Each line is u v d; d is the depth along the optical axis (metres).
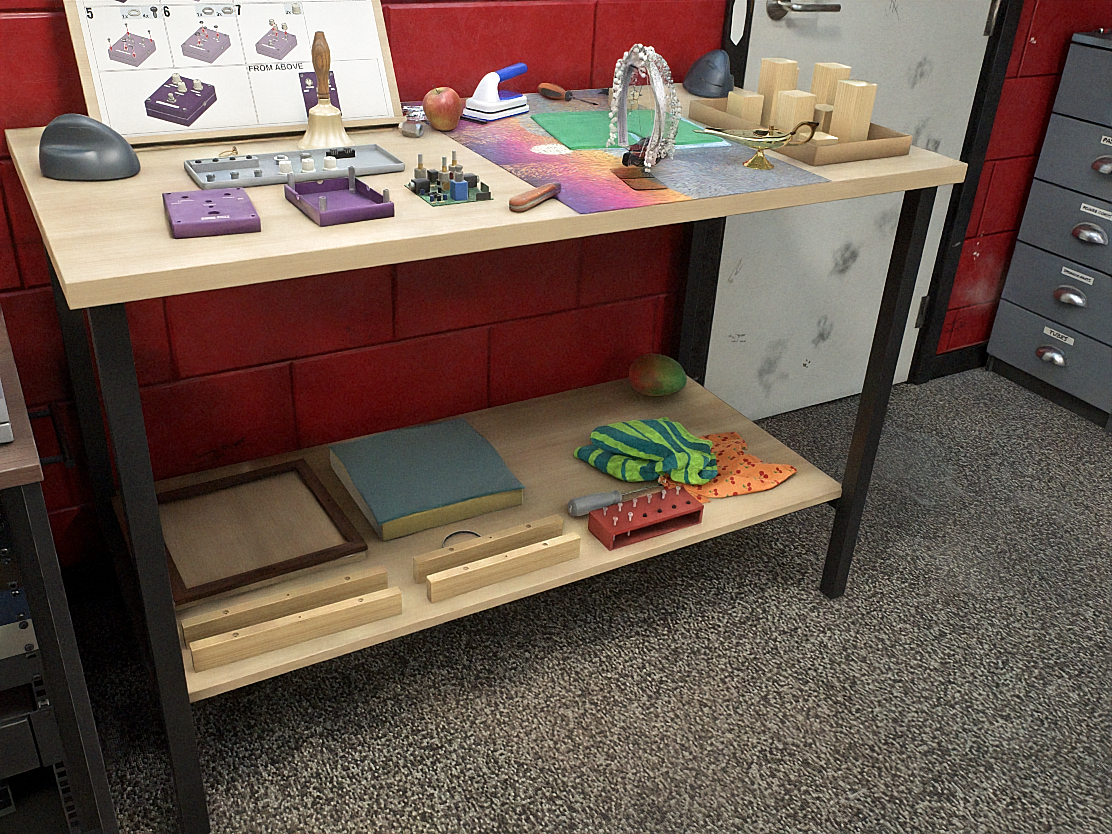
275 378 1.906
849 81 1.570
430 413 2.114
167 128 1.460
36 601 1.156
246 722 1.672
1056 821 1.579
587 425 2.090
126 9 1.439
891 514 2.297
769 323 2.490
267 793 1.551
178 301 1.752
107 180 1.316
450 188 1.314
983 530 2.260
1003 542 2.224
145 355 1.766
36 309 1.645
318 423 1.994
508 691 1.762
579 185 1.396
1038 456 2.557
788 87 1.710
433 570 1.626
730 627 1.936
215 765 1.592
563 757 1.641
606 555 1.711
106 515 1.770
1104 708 1.798
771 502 1.876
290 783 1.570
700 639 1.902
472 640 1.869
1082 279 2.636
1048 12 2.490
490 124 1.668
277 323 1.860
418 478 1.812
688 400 2.206
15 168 1.541
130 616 1.552
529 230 1.264
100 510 1.781
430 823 1.519
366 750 1.633
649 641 1.890
